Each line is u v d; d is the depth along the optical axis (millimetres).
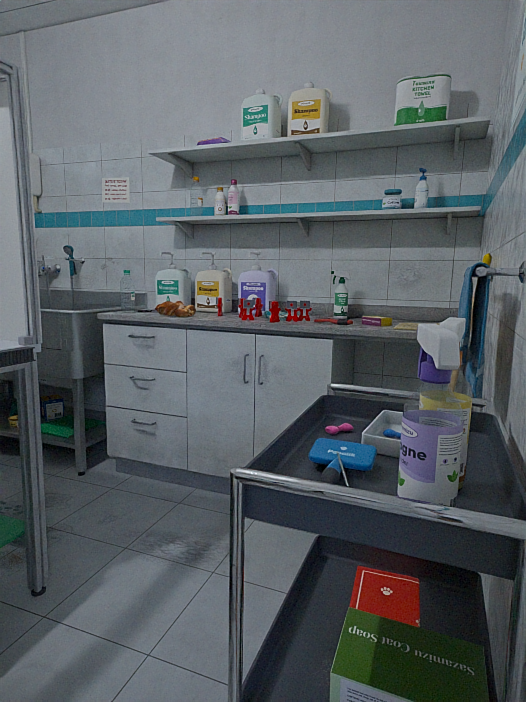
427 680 628
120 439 2435
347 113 2303
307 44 2328
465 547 476
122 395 2388
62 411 2935
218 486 2330
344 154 2326
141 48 2667
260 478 530
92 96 2833
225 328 2133
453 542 479
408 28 2155
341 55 2277
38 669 1297
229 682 587
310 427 893
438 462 523
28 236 1410
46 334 2411
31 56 2955
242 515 551
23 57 2952
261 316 2360
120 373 2373
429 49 2136
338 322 1986
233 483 543
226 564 1763
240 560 559
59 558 1787
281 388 2052
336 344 1999
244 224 2577
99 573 1701
